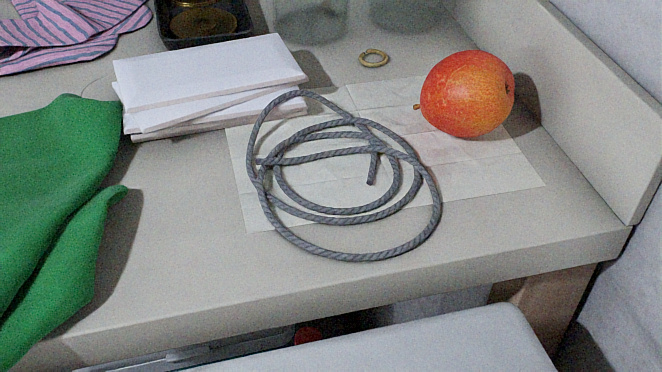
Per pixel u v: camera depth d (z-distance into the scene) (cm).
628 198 46.9
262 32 67.1
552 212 48.7
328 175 51.0
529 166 52.5
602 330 54.9
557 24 52.1
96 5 68.4
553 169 52.4
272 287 42.7
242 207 48.1
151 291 42.2
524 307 53.8
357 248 45.5
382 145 52.6
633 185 46.2
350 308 45.6
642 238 48.1
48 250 42.4
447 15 70.9
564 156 53.6
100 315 40.7
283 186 49.1
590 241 47.8
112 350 41.7
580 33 50.7
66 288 39.4
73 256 40.9
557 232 47.2
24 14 67.6
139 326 40.8
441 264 44.9
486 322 44.8
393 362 42.2
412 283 45.5
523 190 50.4
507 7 59.1
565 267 49.3
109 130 50.6
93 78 60.0
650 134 43.7
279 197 49.0
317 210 47.6
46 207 45.1
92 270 41.0
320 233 46.4
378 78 61.4
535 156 53.5
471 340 43.7
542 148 54.3
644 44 44.9
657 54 43.8
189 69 54.3
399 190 50.0
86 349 40.9
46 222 42.6
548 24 53.3
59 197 45.9
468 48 65.9
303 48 65.0
